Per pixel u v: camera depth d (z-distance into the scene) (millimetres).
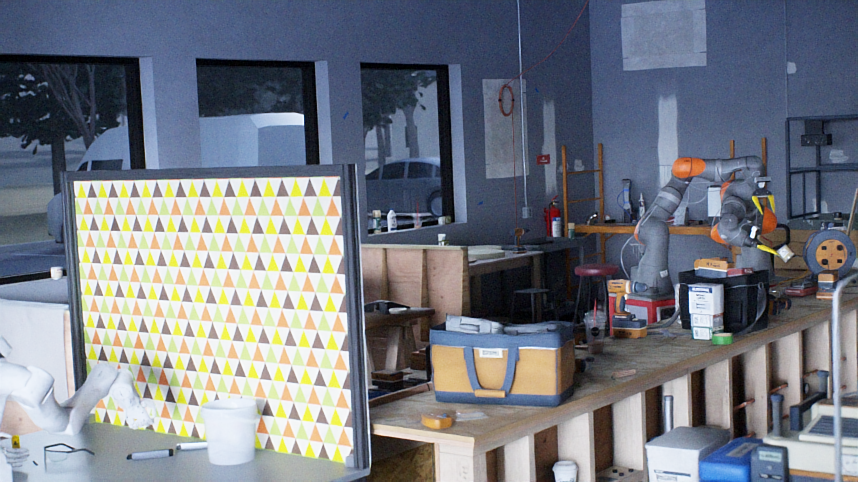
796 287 7063
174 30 9009
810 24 11990
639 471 5106
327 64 10263
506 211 12296
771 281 7851
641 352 5565
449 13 11522
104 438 4977
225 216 4692
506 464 4535
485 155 12003
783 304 6505
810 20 11986
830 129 11968
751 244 7266
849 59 11796
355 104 10540
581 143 13358
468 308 9744
